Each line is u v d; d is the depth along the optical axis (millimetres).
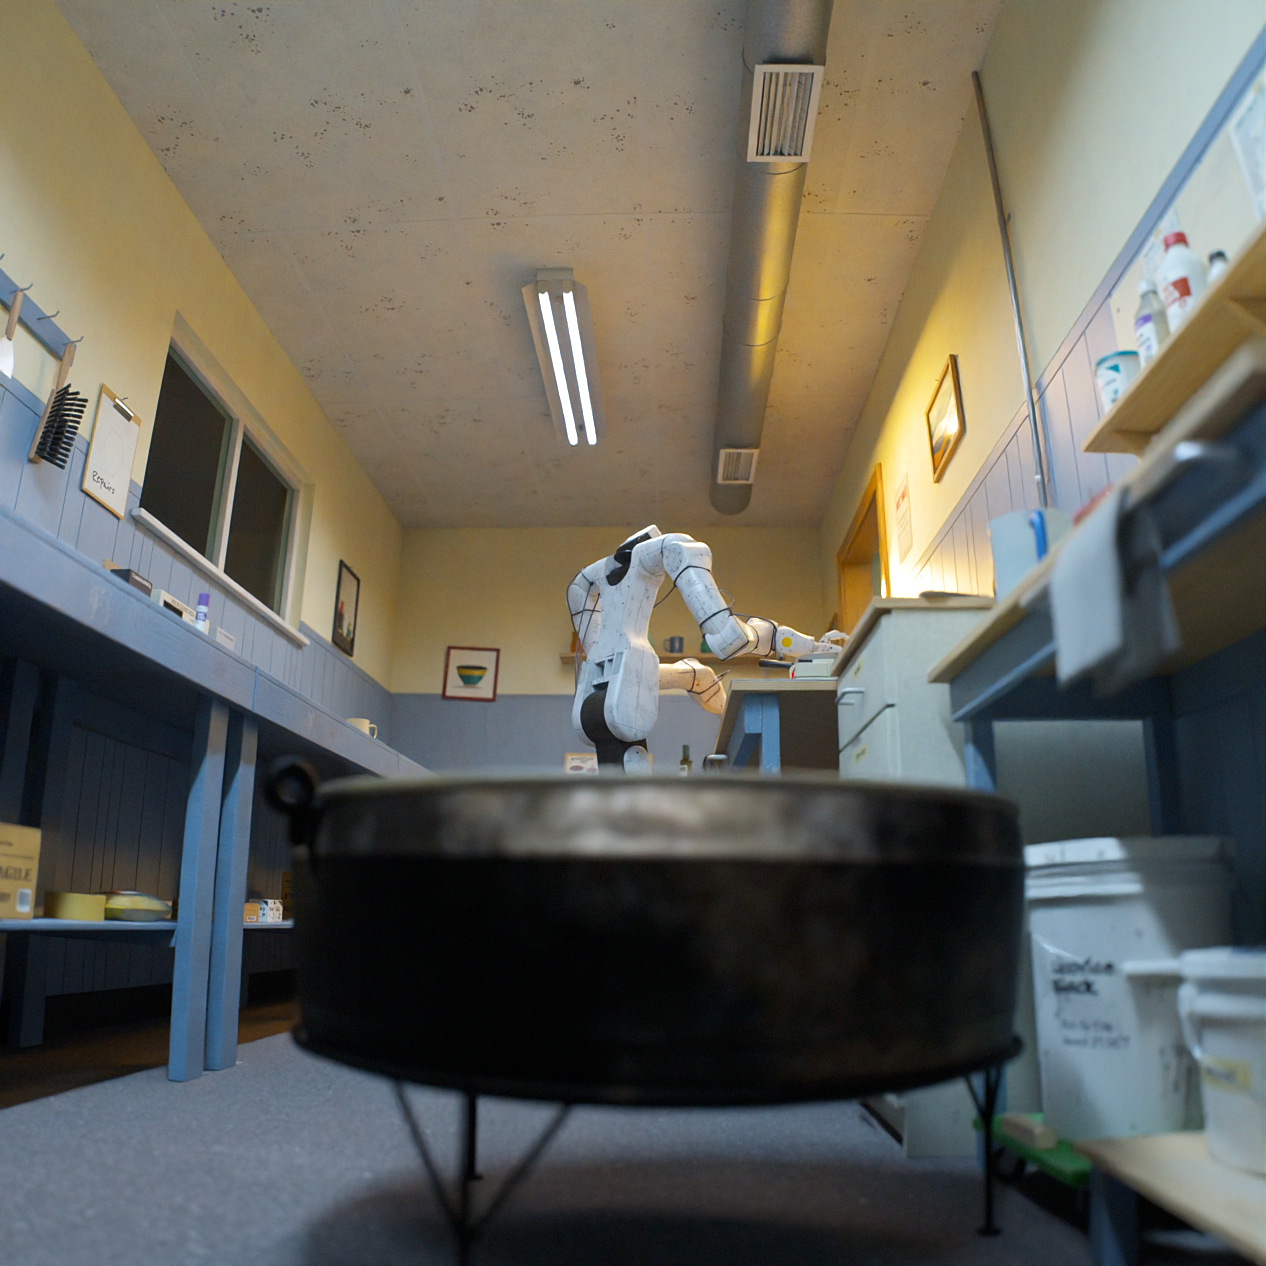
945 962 810
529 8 2338
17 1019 2106
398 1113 1761
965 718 1537
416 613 5719
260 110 2658
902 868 795
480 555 5791
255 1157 1371
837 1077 749
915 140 2753
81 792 2533
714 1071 731
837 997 756
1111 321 1787
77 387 2492
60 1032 2354
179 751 3031
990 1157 1096
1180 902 1145
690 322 3747
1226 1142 846
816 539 5711
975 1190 1260
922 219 3098
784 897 757
